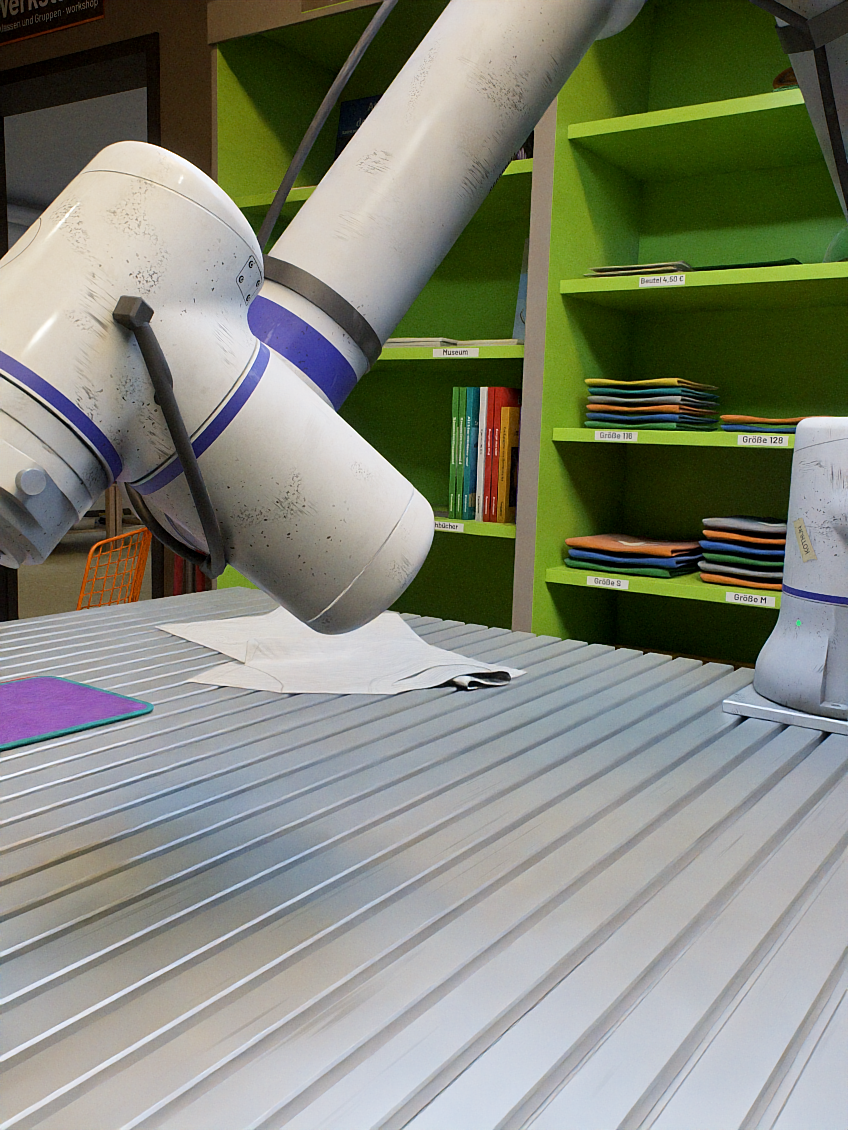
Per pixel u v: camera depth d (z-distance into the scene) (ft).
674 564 6.309
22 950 1.765
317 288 2.118
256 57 7.879
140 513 2.019
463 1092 1.406
